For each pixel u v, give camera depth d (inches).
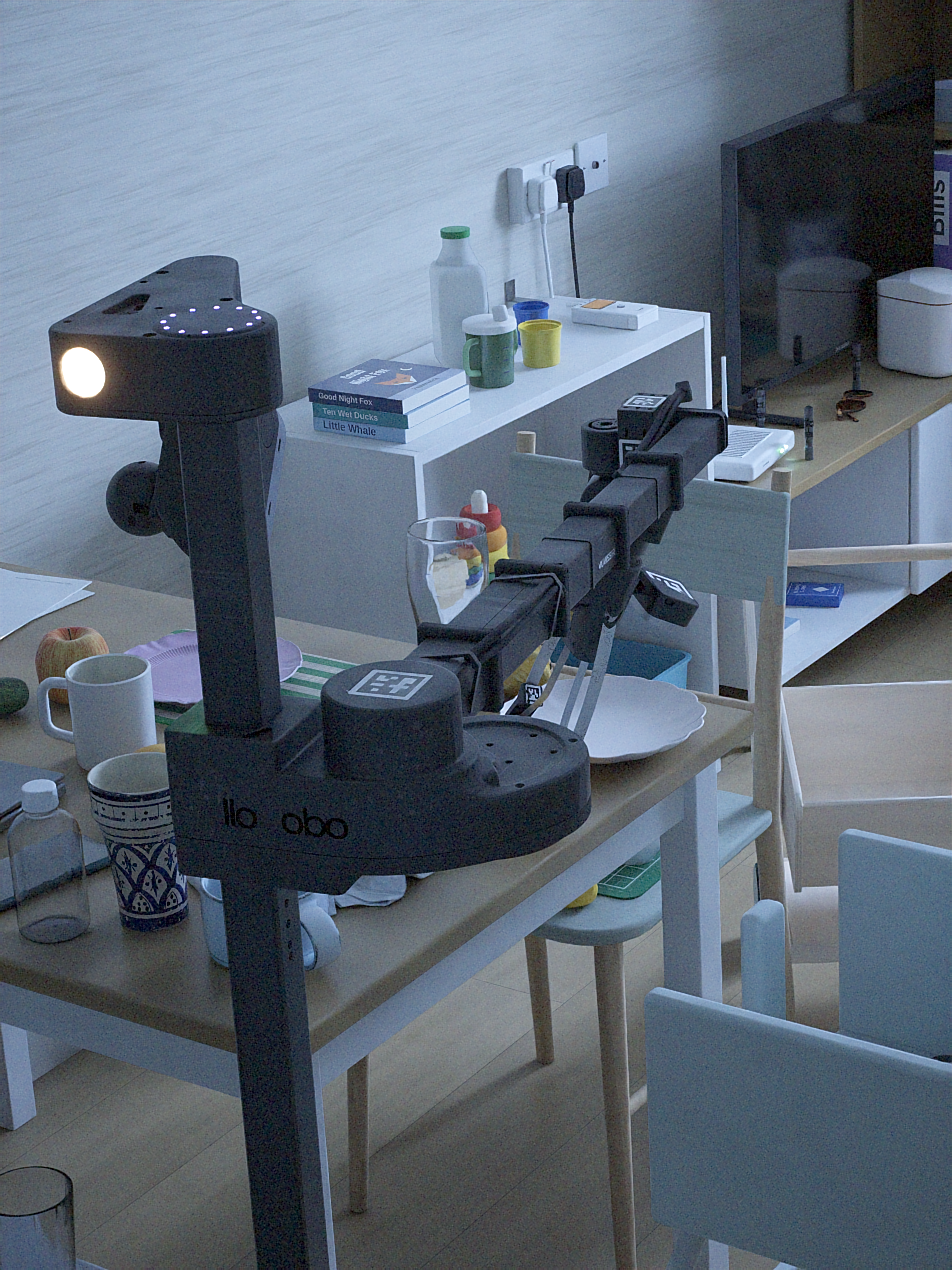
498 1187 132.06
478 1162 134.19
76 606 123.87
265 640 66.57
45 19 132.89
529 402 149.86
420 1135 136.74
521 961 152.91
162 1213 131.51
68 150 135.65
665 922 111.25
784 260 180.83
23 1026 95.95
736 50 187.58
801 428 180.81
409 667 67.25
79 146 136.24
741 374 178.57
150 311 65.46
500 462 169.49
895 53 203.76
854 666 189.70
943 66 208.76
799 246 182.23
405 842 65.91
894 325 190.16
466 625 76.90
